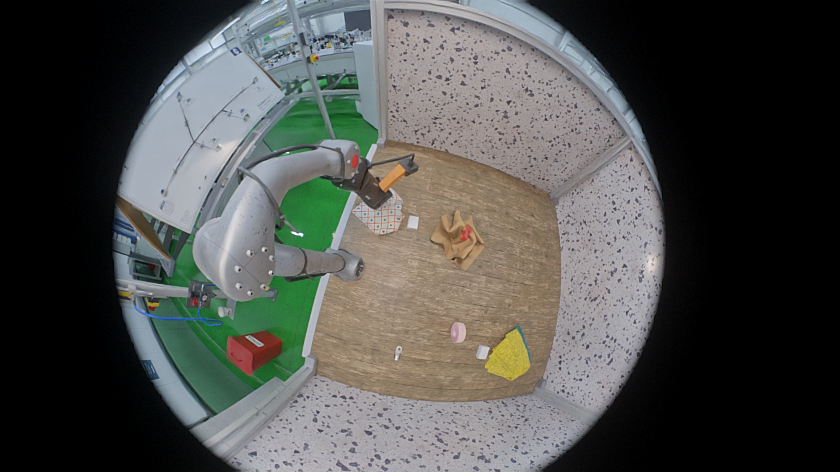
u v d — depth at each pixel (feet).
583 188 1.411
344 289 1.763
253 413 0.480
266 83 2.081
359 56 3.262
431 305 1.711
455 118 1.709
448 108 1.600
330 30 12.275
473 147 2.062
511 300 1.693
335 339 1.599
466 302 1.711
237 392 2.533
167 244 1.556
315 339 1.590
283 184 0.448
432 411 1.164
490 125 1.602
